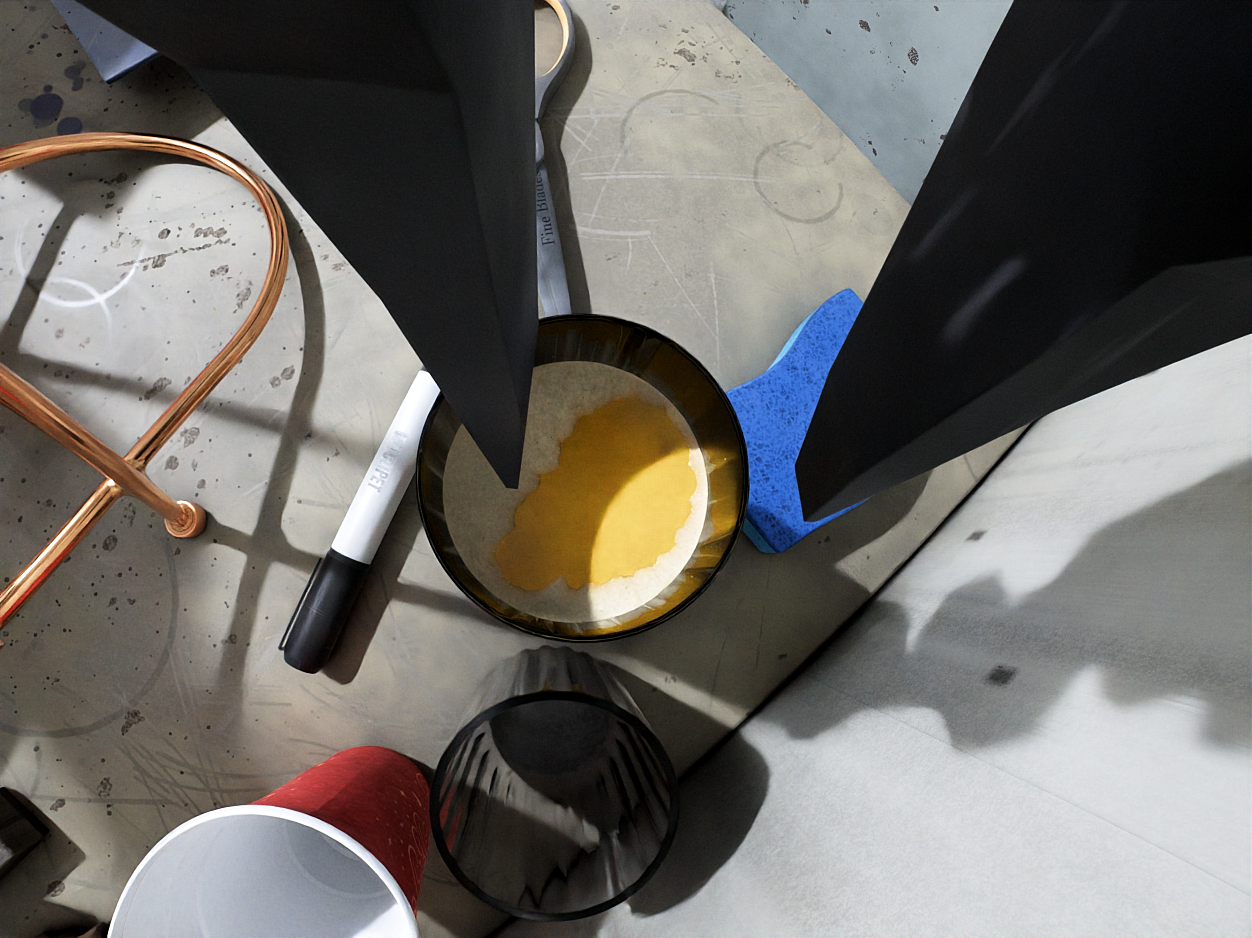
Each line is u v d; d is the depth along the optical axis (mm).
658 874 212
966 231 65
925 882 129
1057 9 56
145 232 258
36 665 237
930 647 214
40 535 242
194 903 162
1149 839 101
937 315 68
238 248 263
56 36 262
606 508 163
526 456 161
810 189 294
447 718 255
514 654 260
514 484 84
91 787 234
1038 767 133
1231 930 84
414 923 145
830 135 299
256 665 248
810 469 91
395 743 251
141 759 238
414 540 260
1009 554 223
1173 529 161
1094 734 128
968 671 186
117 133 248
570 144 283
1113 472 209
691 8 298
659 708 264
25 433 245
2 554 239
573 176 282
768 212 291
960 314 64
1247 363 195
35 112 257
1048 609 179
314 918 197
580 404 164
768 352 284
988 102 63
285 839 214
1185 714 115
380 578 257
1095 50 51
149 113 263
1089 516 200
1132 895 95
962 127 67
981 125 64
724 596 271
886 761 178
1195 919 87
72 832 232
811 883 156
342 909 206
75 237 255
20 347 248
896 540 282
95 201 257
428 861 248
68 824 232
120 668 241
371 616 255
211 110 267
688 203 287
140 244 258
